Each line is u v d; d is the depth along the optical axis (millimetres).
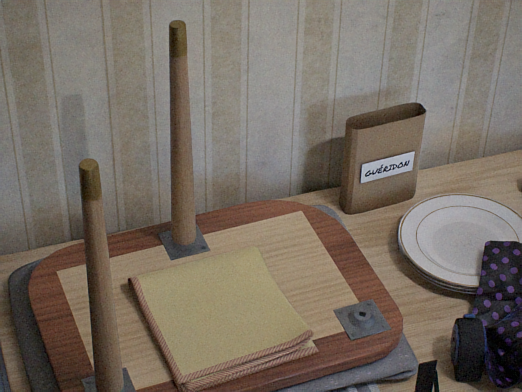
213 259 1564
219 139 1701
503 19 1731
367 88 1731
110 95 1591
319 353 1471
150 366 1448
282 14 1598
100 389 1396
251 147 1730
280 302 1525
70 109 1585
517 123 1879
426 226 1709
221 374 1430
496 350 1528
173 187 1540
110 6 1504
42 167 1631
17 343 1553
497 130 1874
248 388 1427
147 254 1598
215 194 1766
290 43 1633
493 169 1846
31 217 1681
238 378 1437
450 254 1672
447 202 1740
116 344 1355
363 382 1492
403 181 1755
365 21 1651
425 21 1686
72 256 1592
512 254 1630
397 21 1669
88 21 1507
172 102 1453
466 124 1843
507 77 1808
